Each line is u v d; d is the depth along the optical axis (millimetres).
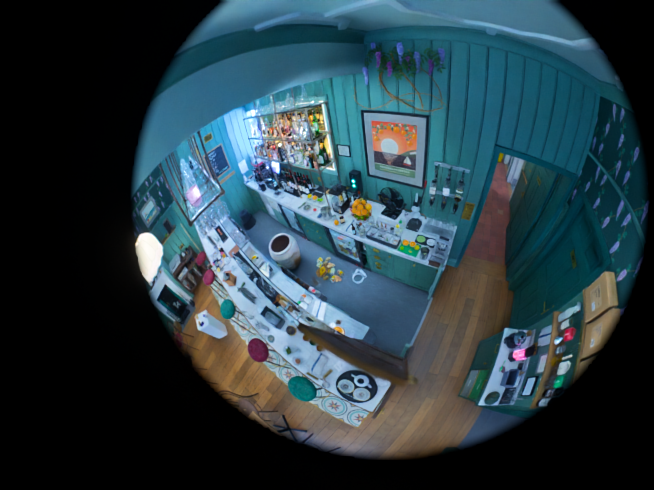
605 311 289
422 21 933
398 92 1706
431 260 2042
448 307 2398
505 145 1530
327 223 2537
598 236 716
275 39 670
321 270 2837
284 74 903
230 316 1419
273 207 3291
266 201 3499
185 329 1103
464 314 2269
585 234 1014
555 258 1509
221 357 1166
